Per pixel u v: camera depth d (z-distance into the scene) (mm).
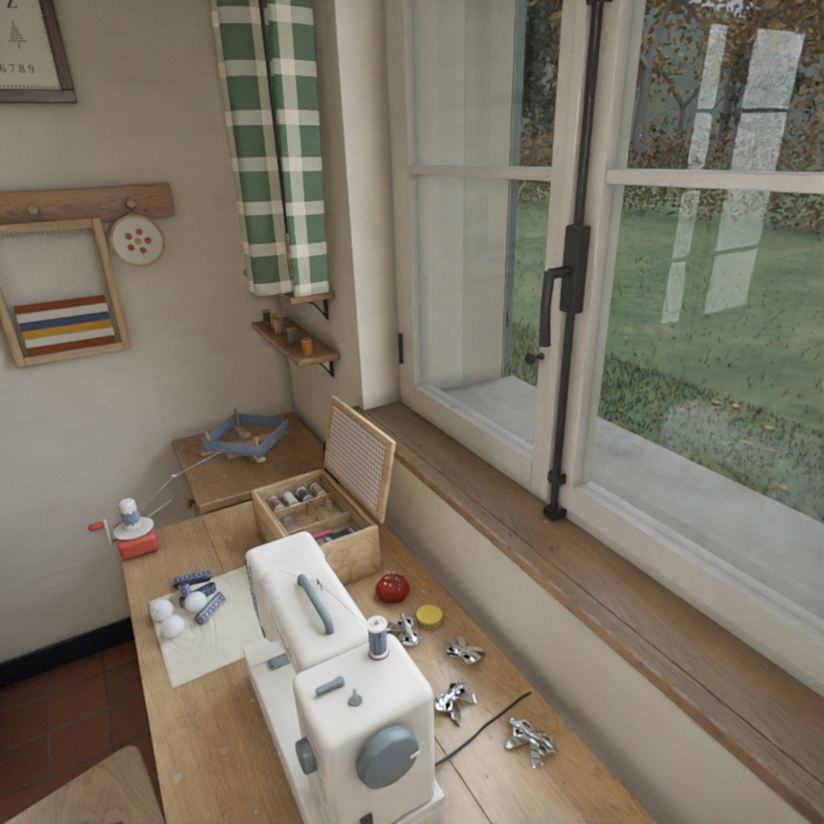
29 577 1889
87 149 1562
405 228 1312
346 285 1431
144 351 1816
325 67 1251
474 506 1101
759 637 757
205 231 1780
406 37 1145
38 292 1623
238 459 1799
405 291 1381
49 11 1410
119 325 1721
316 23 1239
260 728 959
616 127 783
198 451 1855
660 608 848
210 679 1052
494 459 1213
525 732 919
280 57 1154
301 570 884
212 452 1770
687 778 792
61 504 1857
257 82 1194
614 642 805
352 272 1380
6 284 1580
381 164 1311
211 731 957
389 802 718
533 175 925
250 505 1564
